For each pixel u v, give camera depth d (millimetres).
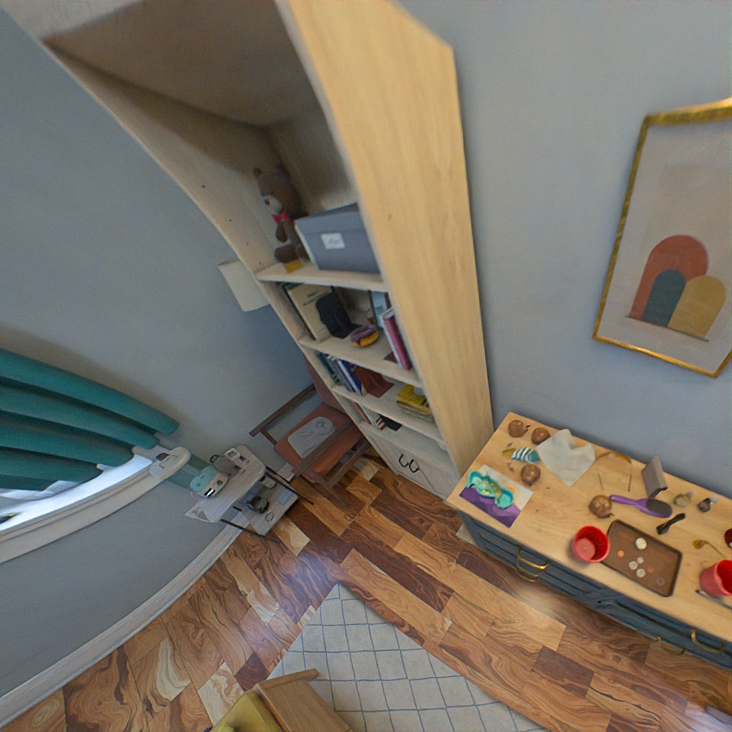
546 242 571
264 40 307
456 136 421
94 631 1170
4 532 900
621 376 761
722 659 745
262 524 1531
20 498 949
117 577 1146
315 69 244
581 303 652
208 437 1314
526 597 1432
